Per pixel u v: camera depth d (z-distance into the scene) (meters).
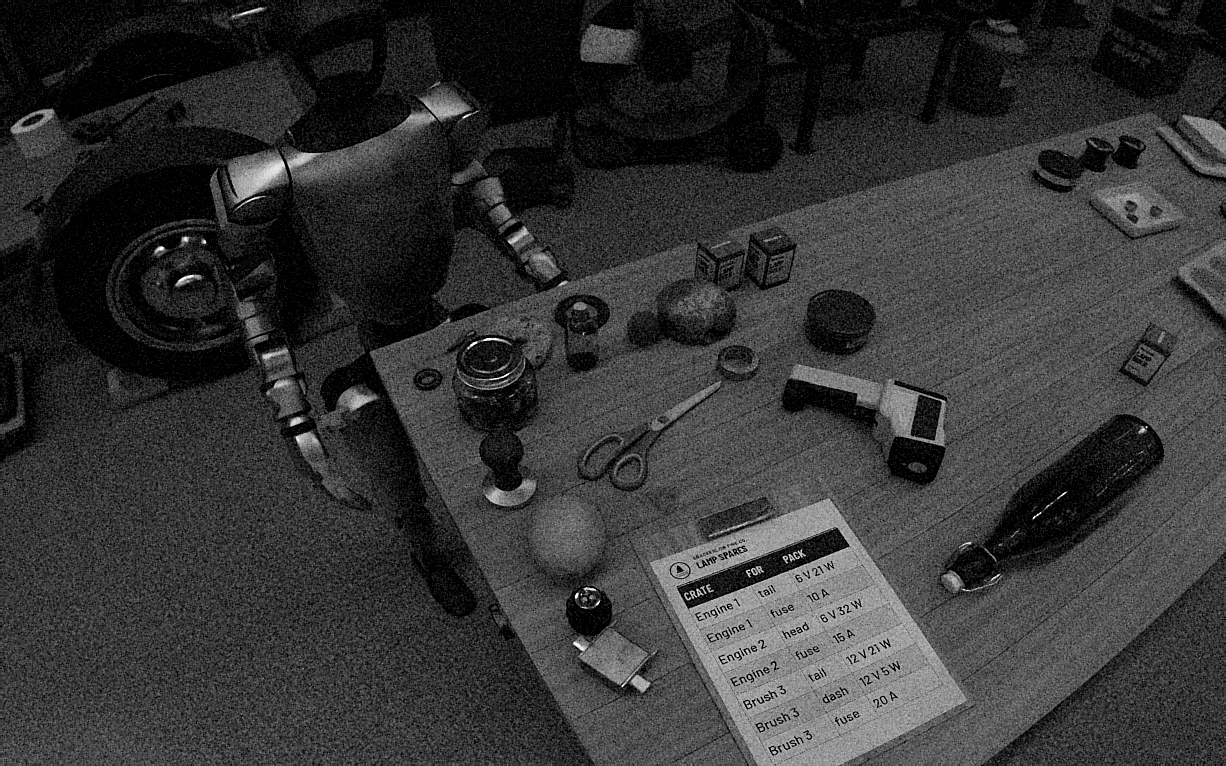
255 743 1.377
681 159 2.829
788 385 0.892
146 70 2.205
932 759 0.631
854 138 2.996
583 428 0.884
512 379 0.828
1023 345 0.996
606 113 2.713
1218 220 1.256
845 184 2.753
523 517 0.802
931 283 1.077
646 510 0.812
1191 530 0.794
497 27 2.598
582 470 0.831
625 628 0.721
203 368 1.974
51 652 1.459
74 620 1.520
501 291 2.301
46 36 3.193
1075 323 1.031
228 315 1.980
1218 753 1.353
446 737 1.418
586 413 0.899
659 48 2.401
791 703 0.667
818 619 0.725
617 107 2.730
